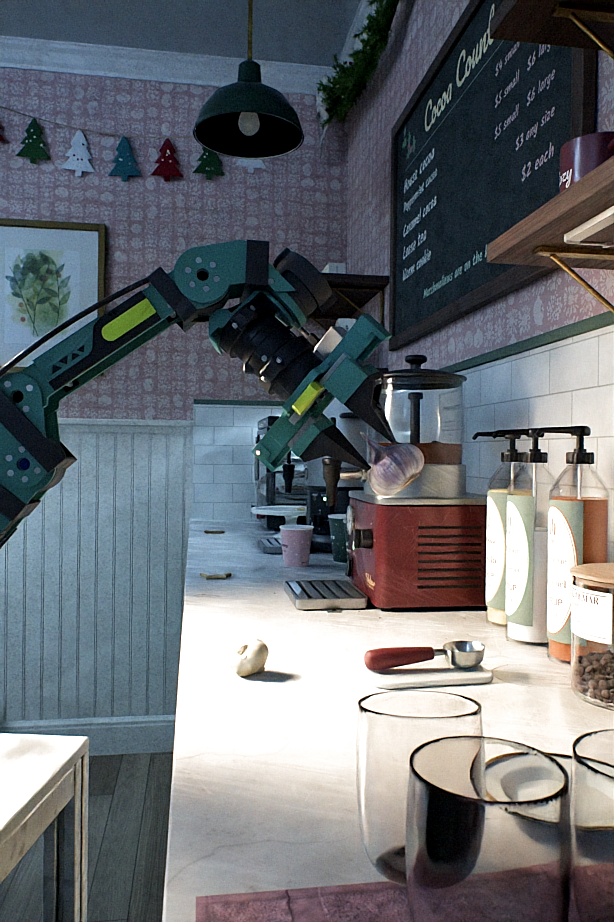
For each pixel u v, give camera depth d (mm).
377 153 2479
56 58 2755
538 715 733
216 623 1111
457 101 1675
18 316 2755
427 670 854
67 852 856
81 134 2782
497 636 1052
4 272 2746
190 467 2867
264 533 2371
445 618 1164
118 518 2826
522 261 935
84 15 2559
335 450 724
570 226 790
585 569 787
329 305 747
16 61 2747
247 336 716
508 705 761
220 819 517
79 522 2804
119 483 2826
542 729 695
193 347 2869
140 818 2328
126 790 2520
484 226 1510
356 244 2788
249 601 1279
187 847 480
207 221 2875
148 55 2781
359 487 1892
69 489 2797
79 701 2808
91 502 2810
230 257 706
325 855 472
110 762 2745
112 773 2651
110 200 2817
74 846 855
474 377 1556
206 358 2877
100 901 1896
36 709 2783
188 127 2861
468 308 1564
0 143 2754
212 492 2869
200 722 703
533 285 1321
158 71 2820
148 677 2848
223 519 2853
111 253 2819
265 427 2532
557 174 1206
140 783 2574
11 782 767
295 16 2550
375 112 2513
